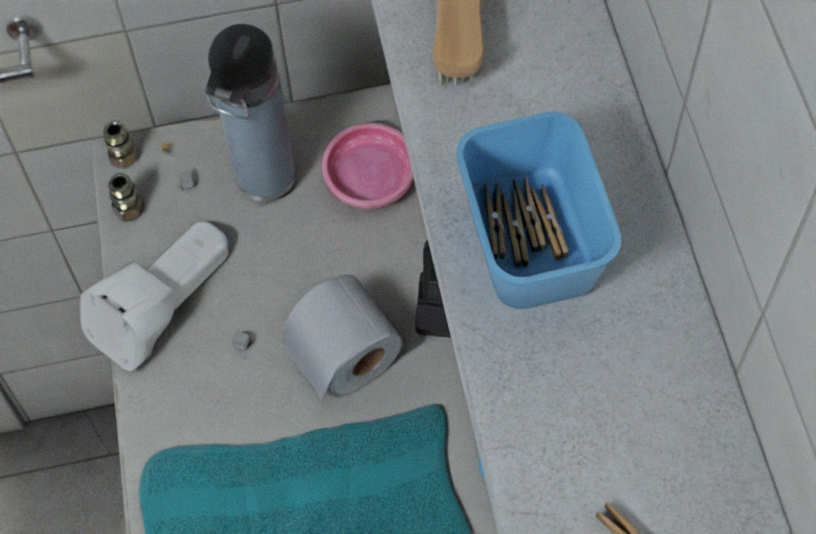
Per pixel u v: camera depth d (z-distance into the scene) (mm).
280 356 1578
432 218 1173
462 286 1139
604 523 1027
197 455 1510
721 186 1050
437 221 1172
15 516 2410
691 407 1080
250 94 1492
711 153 1060
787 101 886
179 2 1650
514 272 1140
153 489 1490
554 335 1114
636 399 1084
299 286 1625
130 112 1807
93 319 1554
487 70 1254
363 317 1502
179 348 1585
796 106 872
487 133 1136
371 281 1627
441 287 1144
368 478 1494
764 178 953
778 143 915
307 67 1808
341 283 1525
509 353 1107
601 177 1192
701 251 1132
